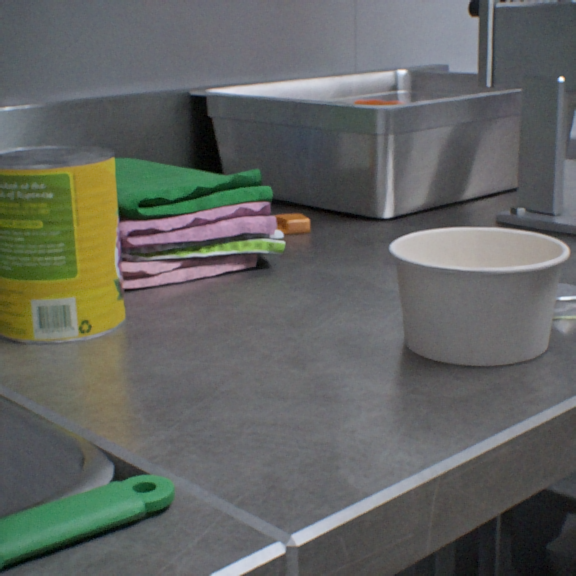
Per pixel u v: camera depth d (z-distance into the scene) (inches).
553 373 20.61
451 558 54.82
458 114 35.16
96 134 37.15
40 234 22.37
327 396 19.70
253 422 18.58
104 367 21.51
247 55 42.58
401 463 16.84
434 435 17.86
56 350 22.61
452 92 45.20
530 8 32.51
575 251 30.06
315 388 20.11
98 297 23.27
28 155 23.59
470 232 23.66
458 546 59.77
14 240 22.50
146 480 15.79
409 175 34.39
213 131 40.77
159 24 39.37
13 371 21.39
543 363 21.17
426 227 33.52
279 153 36.91
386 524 15.96
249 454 17.29
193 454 17.34
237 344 22.73
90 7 37.22
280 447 17.53
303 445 17.59
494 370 20.84
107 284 23.44
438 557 53.99
